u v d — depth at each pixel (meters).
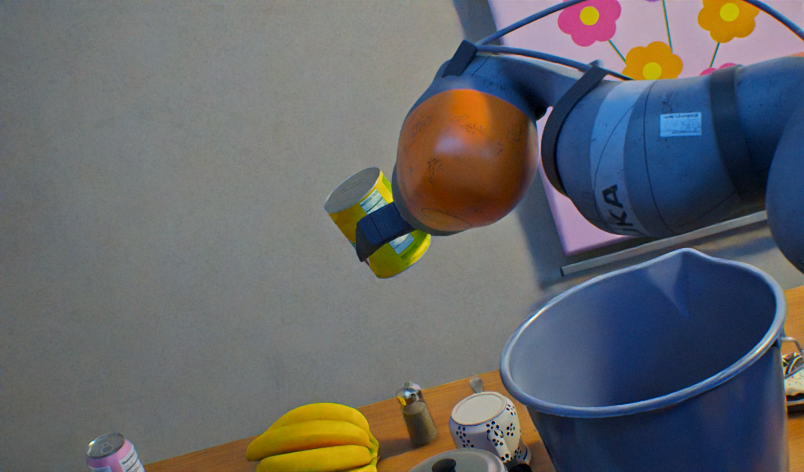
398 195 1.639
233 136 2.645
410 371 2.836
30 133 2.638
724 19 2.529
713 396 1.663
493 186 1.508
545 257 2.744
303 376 2.838
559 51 2.549
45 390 2.845
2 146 2.648
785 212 1.287
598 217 1.448
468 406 2.118
